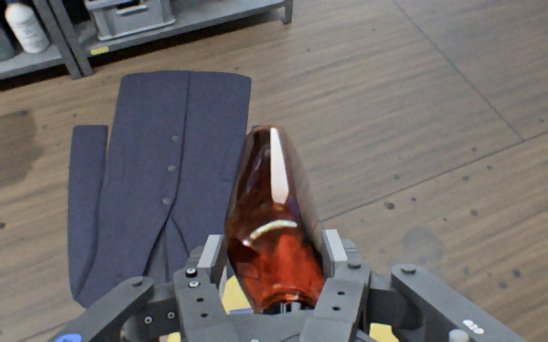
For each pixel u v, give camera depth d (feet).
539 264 4.425
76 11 5.856
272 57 6.023
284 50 6.109
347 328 0.364
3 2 5.924
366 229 4.595
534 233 4.618
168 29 5.699
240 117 5.367
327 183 4.901
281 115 5.442
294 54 6.068
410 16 6.601
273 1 6.085
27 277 4.217
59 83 5.650
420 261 4.410
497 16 6.654
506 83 5.855
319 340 0.350
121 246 4.358
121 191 4.695
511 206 4.795
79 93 5.562
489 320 0.408
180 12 5.900
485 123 5.453
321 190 4.848
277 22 6.444
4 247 4.382
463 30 6.449
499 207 4.784
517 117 5.522
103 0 5.114
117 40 5.556
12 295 4.118
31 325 3.971
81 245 4.270
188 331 0.371
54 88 5.600
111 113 5.391
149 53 6.006
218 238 0.651
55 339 0.410
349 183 4.909
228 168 4.908
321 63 5.981
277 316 0.443
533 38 6.387
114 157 4.956
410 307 0.502
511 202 4.823
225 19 5.937
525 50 6.236
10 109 5.386
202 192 4.727
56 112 5.378
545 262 4.438
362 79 5.829
